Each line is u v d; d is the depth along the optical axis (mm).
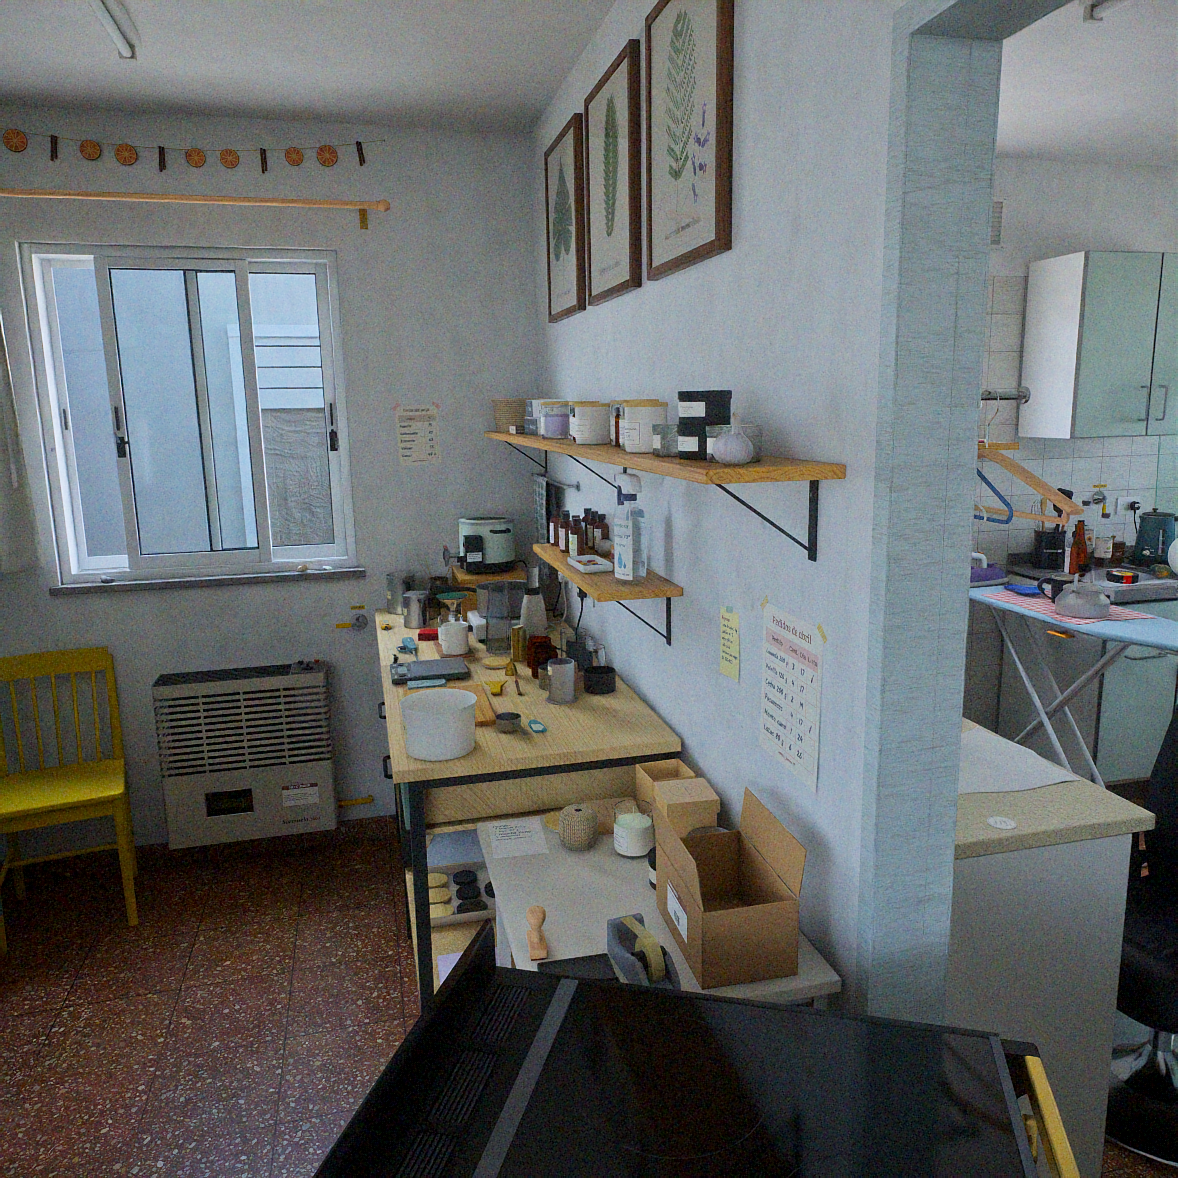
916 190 1122
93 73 2597
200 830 3201
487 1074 1009
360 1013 2525
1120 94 2942
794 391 1429
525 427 2820
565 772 1984
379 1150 876
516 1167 886
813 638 1417
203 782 3175
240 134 3014
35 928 2974
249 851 3421
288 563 3313
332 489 3352
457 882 2706
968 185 1139
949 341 1168
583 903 1585
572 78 2623
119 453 3120
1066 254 3838
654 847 1662
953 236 1144
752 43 1496
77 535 3208
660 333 2024
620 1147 907
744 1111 950
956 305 1164
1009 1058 1033
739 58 1547
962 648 1256
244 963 2763
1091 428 3626
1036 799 1728
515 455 3419
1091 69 2710
